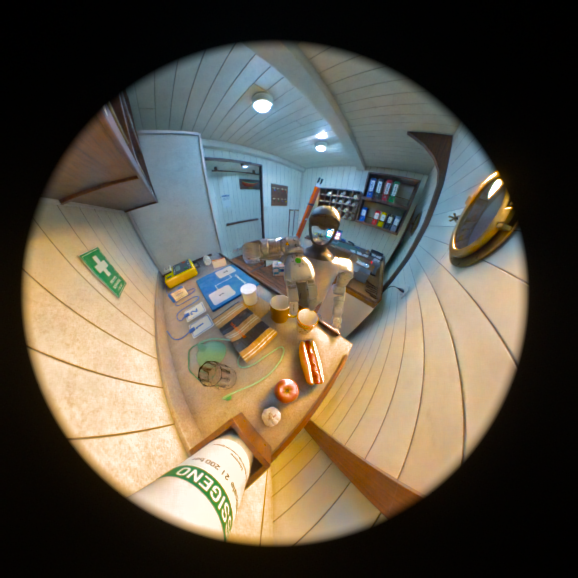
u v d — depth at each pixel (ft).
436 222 1.216
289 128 1.830
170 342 1.198
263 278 7.285
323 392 0.833
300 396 0.865
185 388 0.835
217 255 3.254
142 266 1.486
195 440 0.460
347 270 1.317
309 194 6.238
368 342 2.076
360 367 1.604
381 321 2.193
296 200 6.775
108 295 0.546
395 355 1.002
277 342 1.310
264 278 7.285
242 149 2.816
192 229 2.571
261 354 1.198
